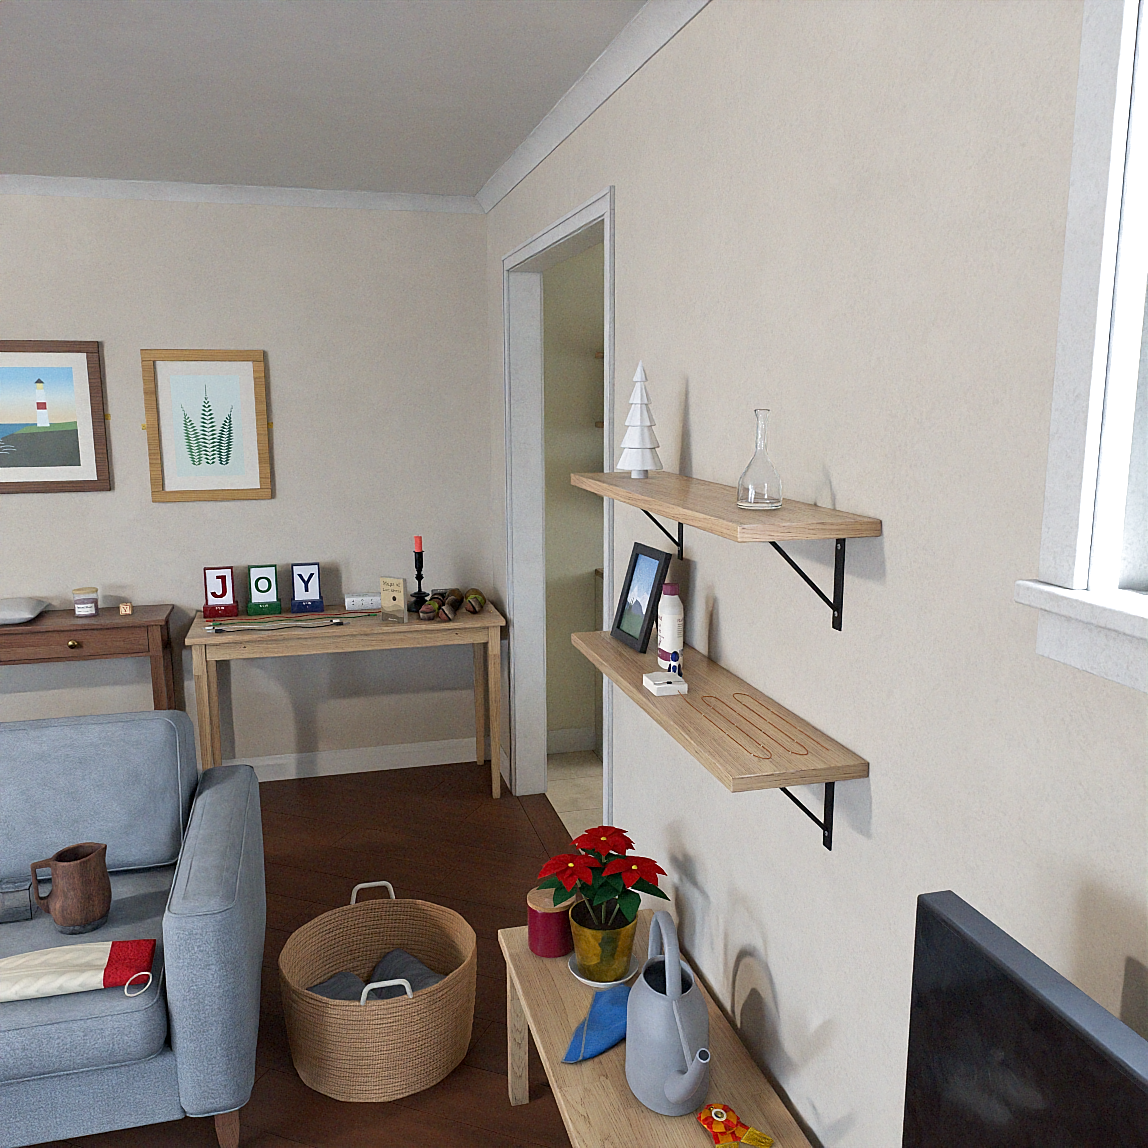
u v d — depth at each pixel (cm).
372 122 300.2
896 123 135.1
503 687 438.1
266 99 276.2
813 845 168.0
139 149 333.2
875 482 144.3
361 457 426.2
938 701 132.3
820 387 158.3
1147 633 94.2
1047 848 113.7
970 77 120.0
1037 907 115.8
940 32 125.1
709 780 211.5
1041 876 114.9
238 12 212.5
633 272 242.9
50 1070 204.4
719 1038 197.0
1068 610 103.9
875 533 143.0
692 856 223.4
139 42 230.7
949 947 95.3
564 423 446.3
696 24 198.6
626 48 229.0
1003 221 115.7
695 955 224.6
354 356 418.5
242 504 417.1
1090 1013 81.0
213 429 408.1
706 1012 180.5
